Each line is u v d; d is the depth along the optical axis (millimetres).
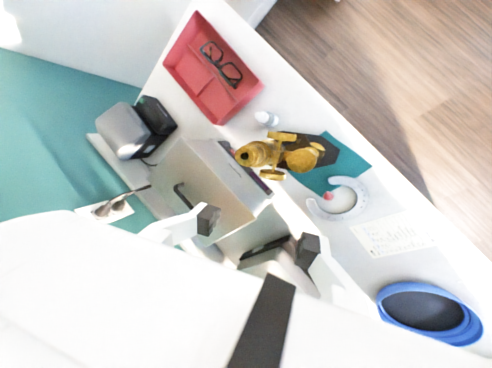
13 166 414
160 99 547
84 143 575
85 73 814
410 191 364
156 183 410
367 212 408
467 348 406
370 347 50
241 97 438
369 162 378
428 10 868
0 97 496
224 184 335
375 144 1105
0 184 379
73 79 736
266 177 235
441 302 397
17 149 441
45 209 401
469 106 905
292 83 393
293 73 387
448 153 986
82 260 63
